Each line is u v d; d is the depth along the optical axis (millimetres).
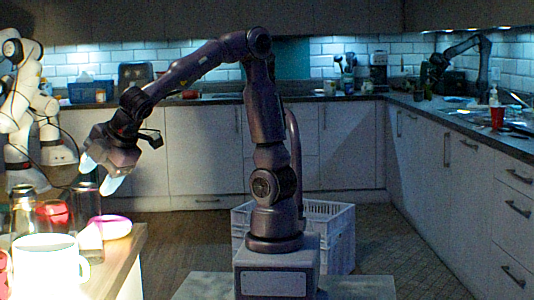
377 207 4951
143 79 5032
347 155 4938
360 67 5428
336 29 4990
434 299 3120
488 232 2739
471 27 3447
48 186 2829
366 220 4602
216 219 4763
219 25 4948
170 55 5346
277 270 1260
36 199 1370
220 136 4875
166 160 4887
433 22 4189
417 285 3320
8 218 4856
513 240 2455
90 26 4906
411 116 4088
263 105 1274
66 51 5302
